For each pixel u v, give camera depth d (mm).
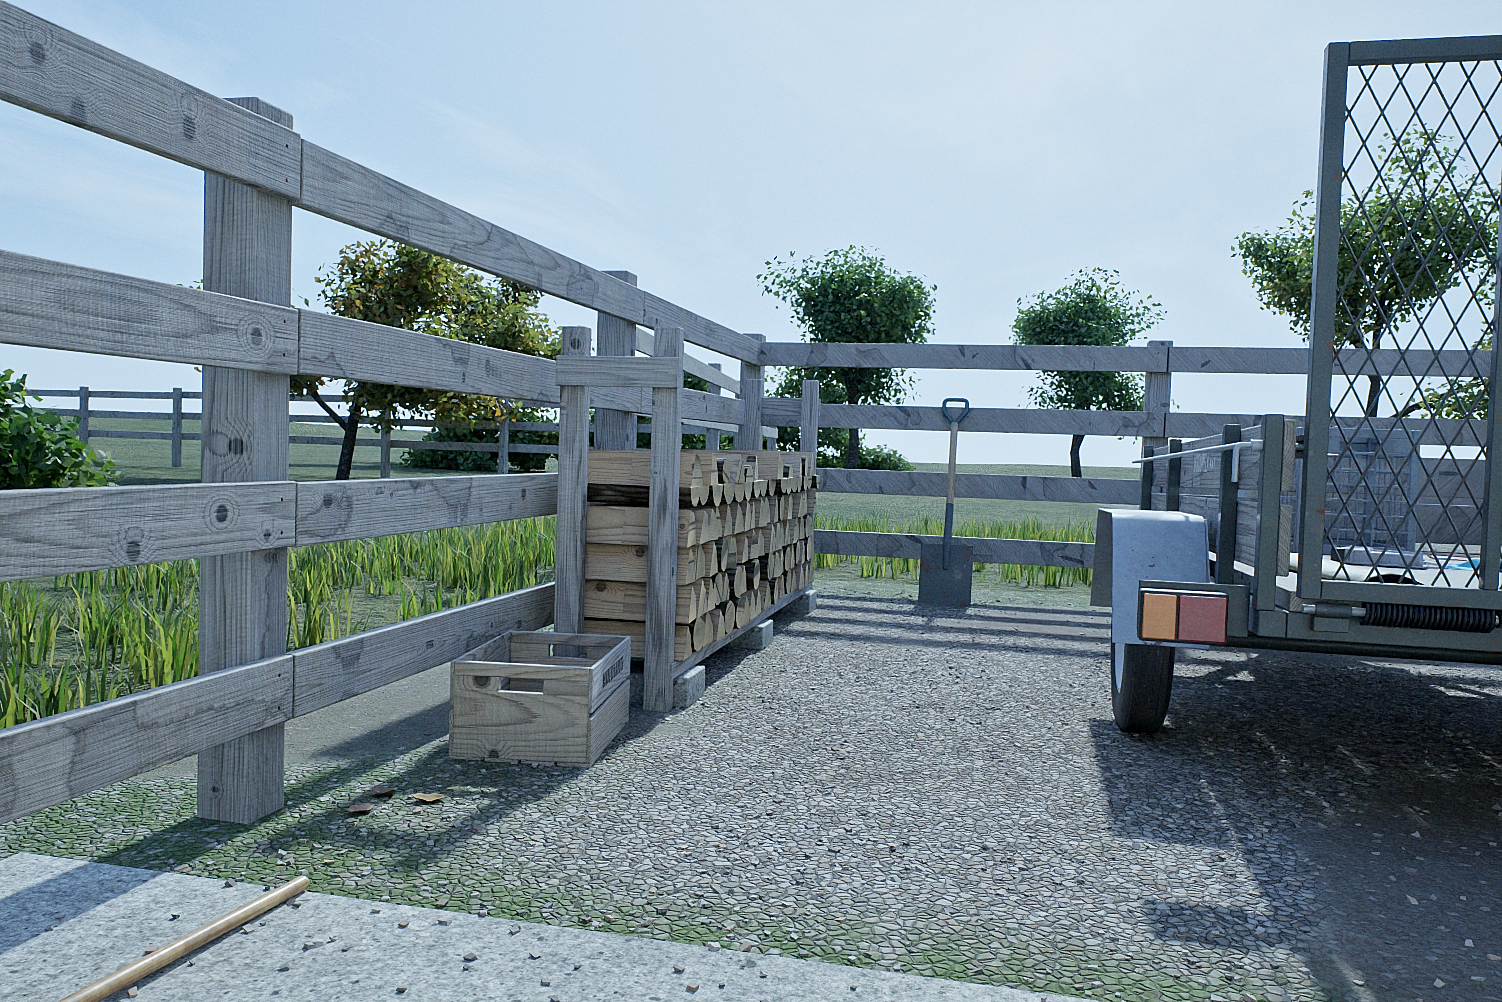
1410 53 2042
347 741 2654
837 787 2412
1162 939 1709
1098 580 3390
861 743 2789
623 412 3959
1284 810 2366
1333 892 1919
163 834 2000
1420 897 1911
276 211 2072
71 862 1866
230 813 2075
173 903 1718
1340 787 2550
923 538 5700
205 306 1854
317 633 3967
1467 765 2775
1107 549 3336
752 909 1766
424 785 2338
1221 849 2116
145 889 1767
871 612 5051
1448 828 2282
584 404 3072
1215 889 1907
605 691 2637
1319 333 2084
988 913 1775
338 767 2438
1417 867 2054
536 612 3213
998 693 3415
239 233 2025
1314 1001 1526
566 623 3101
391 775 2395
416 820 2125
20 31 1493
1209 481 2934
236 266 2029
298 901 1741
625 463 3183
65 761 1617
